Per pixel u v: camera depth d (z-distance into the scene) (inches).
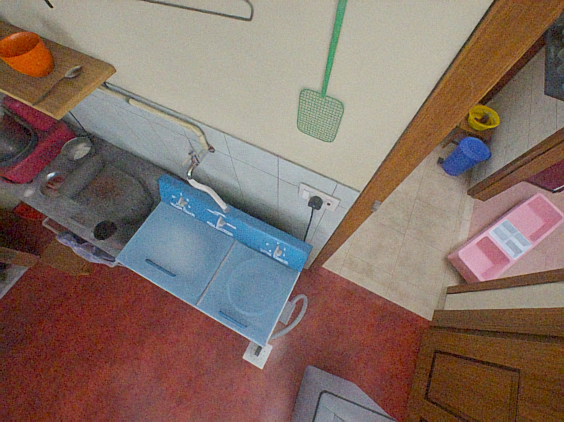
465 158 80.51
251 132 27.12
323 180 27.84
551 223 77.79
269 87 20.30
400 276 74.23
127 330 66.15
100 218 49.50
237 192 44.90
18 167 48.83
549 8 9.30
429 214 83.19
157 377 61.89
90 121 50.44
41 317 66.77
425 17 11.72
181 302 69.55
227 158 34.73
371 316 69.33
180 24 18.99
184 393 60.68
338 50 15.07
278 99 20.99
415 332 67.86
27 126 51.40
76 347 64.07
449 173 89.55
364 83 16.11
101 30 24.08
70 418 57.76
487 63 11.78
